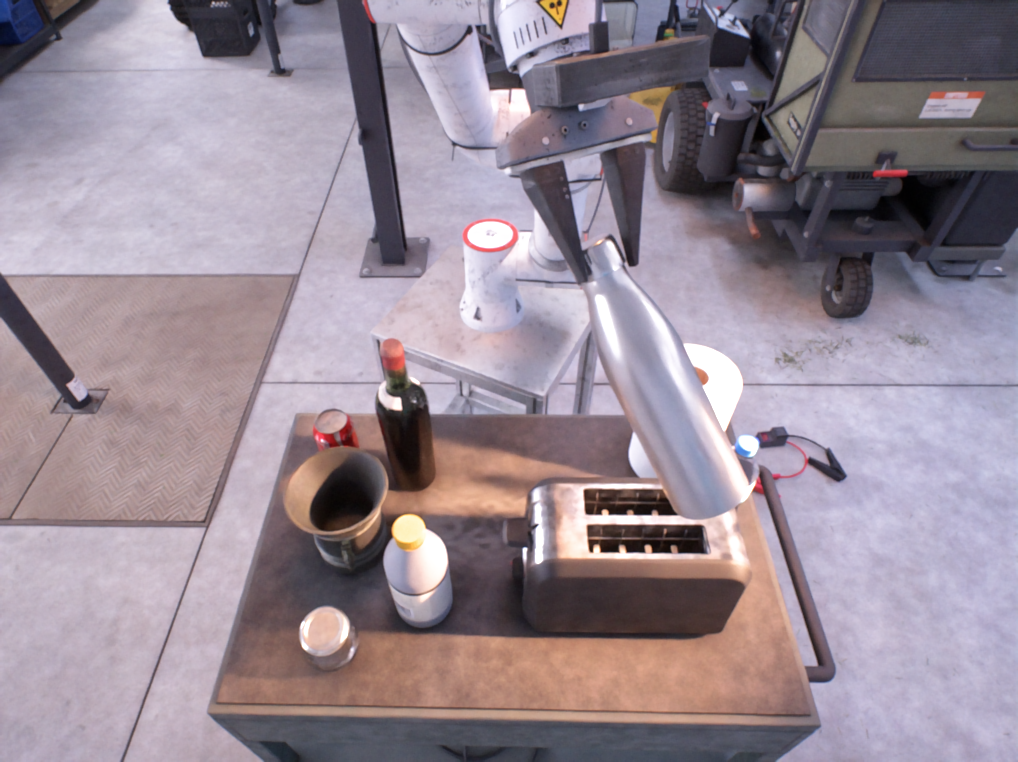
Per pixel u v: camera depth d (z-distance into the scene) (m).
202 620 1.702
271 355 2.383
